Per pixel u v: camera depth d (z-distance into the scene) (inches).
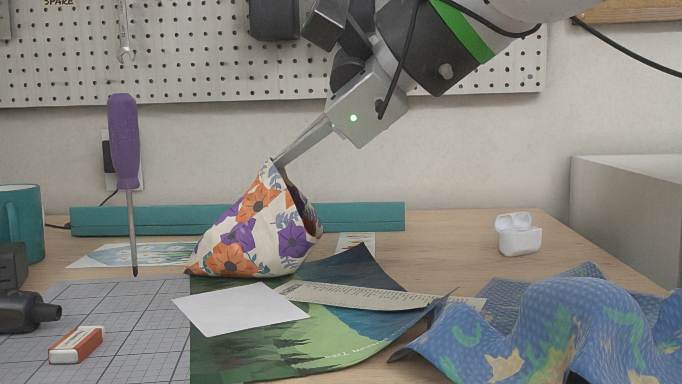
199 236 34.16
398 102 20.63
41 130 42.19
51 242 33.68
